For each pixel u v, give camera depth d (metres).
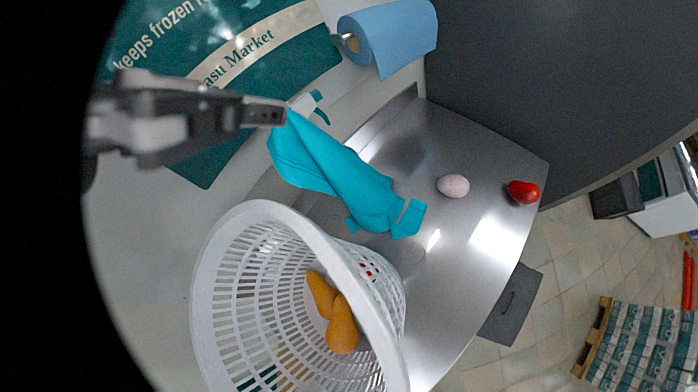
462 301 0.280
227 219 0.095
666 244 0.840
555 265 1.011
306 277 0.226
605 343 0.473
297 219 0.101
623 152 0.275
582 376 0.405
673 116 0.121
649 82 0.135
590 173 0.405
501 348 0.745
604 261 0.952
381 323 0.073
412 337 0.242
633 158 0.258
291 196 0.319
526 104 0.405
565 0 0.151
